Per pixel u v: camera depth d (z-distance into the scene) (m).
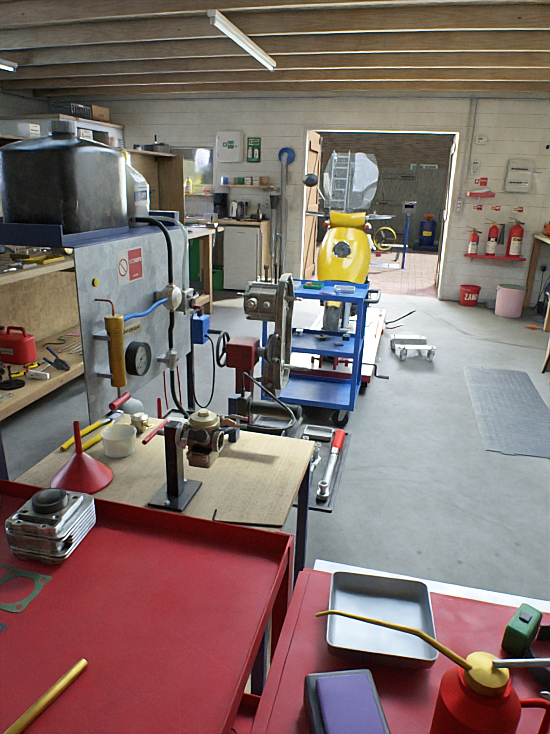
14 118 5.847
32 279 3.690
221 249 7.209
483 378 3.951
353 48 4.149
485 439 2.990
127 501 0.976
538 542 2.125
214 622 0.650
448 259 6.506
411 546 2.090
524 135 5.864
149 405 3.326
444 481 2.561
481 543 2.115
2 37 4.220
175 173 5.306
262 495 1.008
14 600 0.670
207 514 0.946
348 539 2.123
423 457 2.785
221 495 1.004
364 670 0.553
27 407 3.240
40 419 3.086
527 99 5.743
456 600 0.708
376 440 2.957
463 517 2.282
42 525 0.725
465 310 6.154
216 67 5.025
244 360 1.622
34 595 0.680
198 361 4.156
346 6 3.499
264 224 6.517
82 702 0.540
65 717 0.523
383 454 2.805
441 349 4.645
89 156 0.847
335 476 1.488
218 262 7.280
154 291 1.016
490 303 6.514
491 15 3.350
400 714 0.548
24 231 0.767
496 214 6.203
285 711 0.549
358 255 3.674
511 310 5.852
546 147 5.753
